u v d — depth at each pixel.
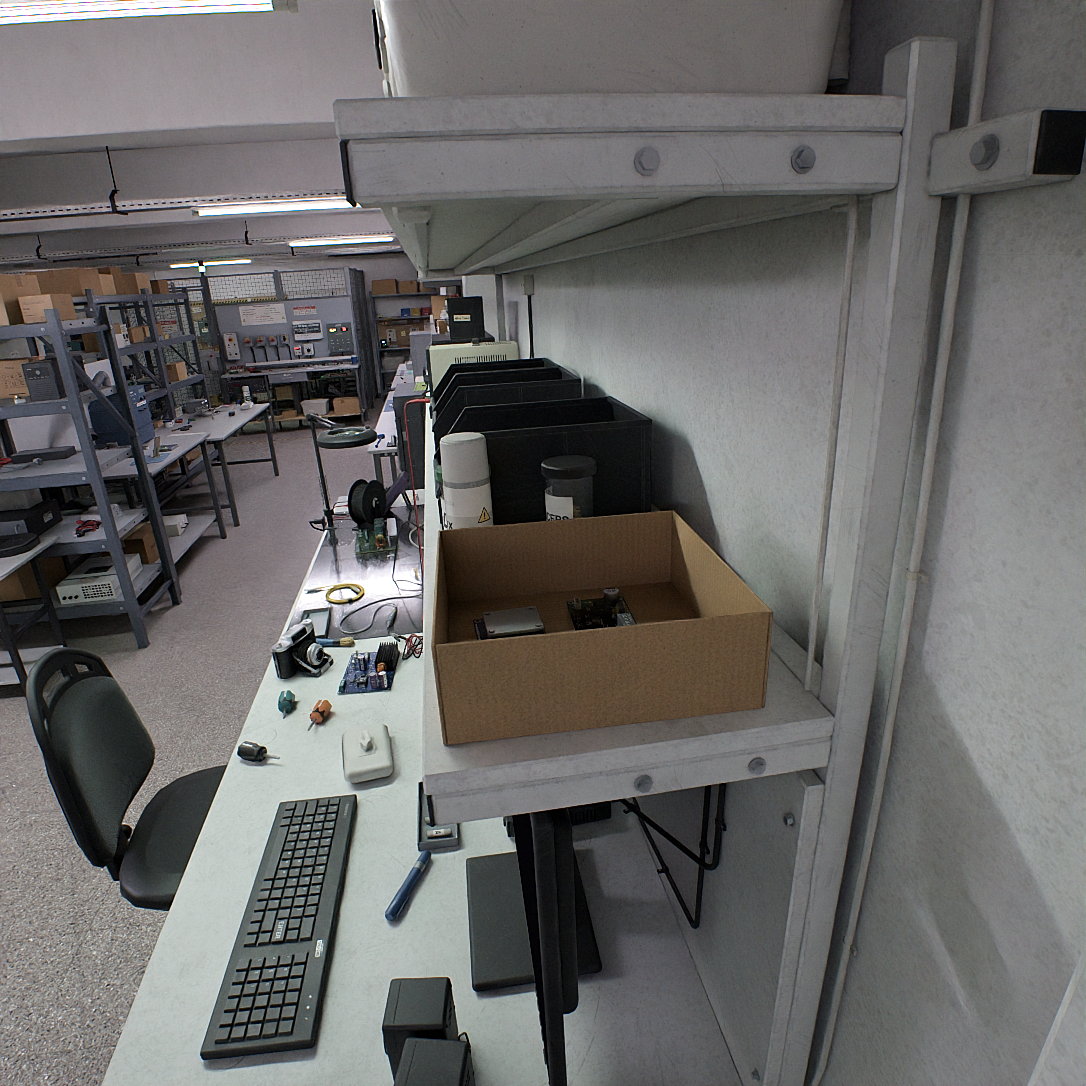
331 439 2.031
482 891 0.988
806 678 0.540
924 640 0.476
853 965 0.608
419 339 6.792
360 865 1.062
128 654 3.778
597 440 0.907
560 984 0.588
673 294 0.902
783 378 0.638
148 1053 0.792
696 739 0.501
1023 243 0.359
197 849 1.104
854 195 0.414
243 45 2.687
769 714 0.523
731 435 0.768
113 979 1.922
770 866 0.617
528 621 0.655
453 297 2.542
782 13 0.380
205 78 2.706
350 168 0.341
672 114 0.353
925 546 0.466
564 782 0.496
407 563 2.231
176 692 3.386
